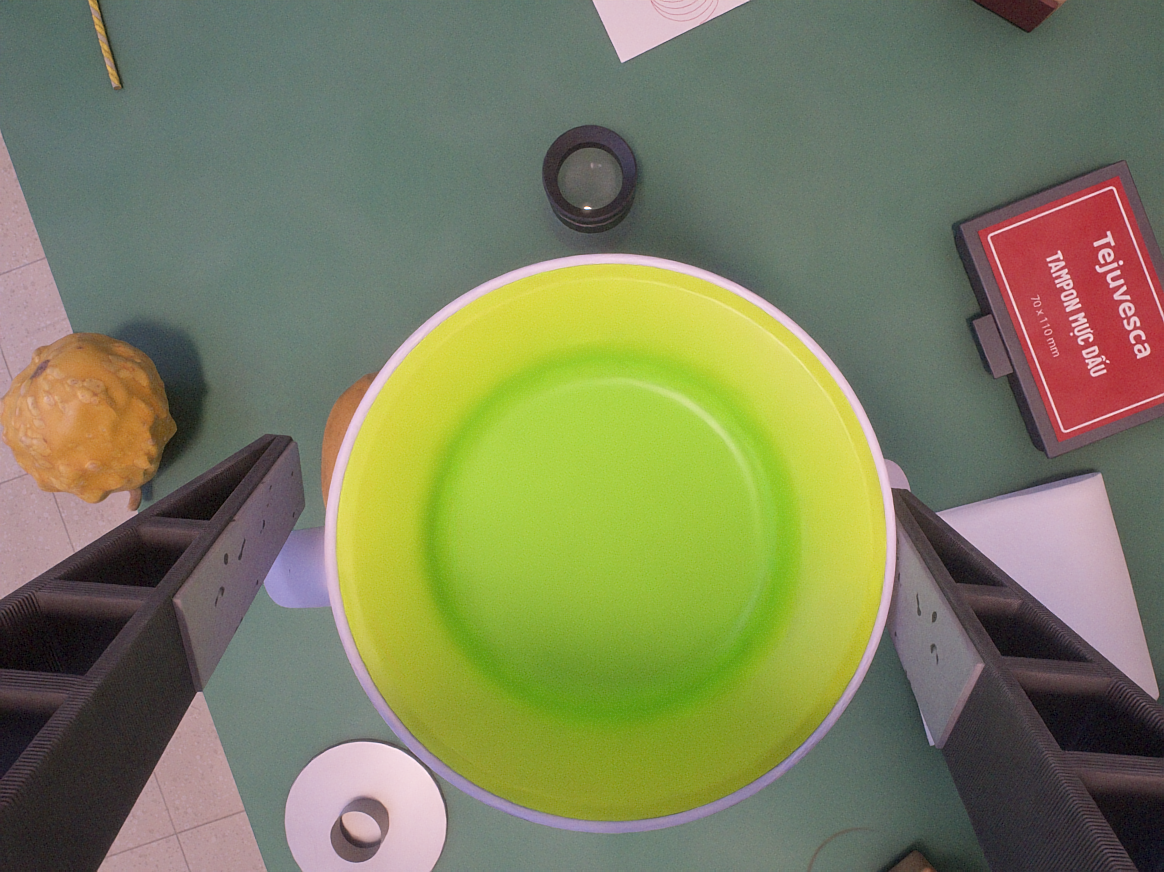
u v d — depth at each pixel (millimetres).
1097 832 72
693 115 352
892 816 357
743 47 351
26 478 1169
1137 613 341
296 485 126
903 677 355
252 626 365
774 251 353
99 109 362
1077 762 80
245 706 367
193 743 1171
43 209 364
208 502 112
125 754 83
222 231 361
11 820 66
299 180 359
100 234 363
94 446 305
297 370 362
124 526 100
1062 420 336
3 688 76
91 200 363
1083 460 350
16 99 363
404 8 356
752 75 351
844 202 351
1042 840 80
